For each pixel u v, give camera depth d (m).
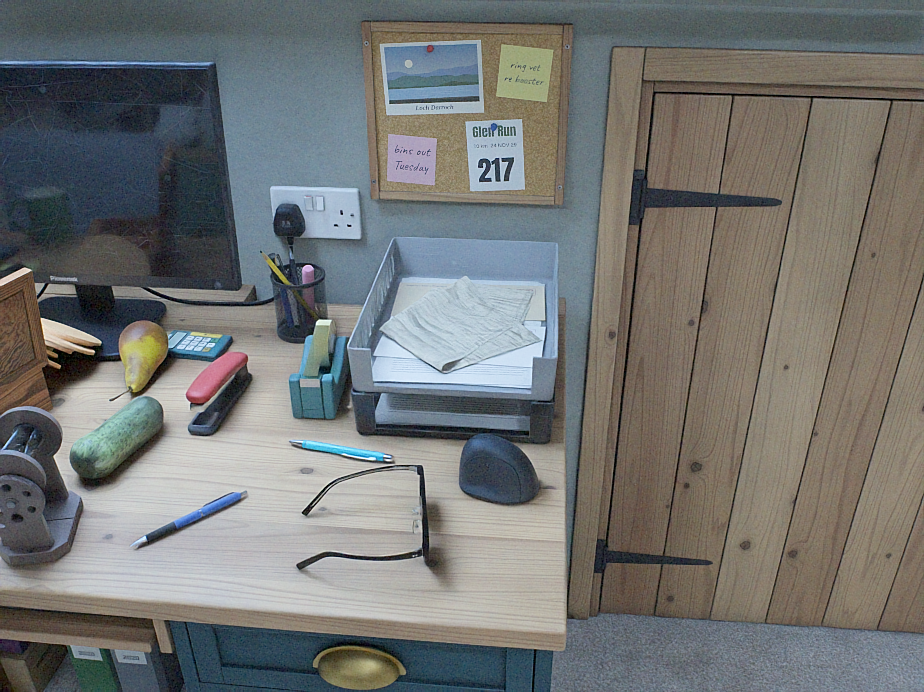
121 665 1.543
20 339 1.082
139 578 0.911
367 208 1.419
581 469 1.623
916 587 1.706
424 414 1.158
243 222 1.454
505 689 0.961
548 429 1.097
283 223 1.411
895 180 1.308
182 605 0.884
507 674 0.947
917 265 1.372
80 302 1.399
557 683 1.686
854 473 1.584
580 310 1.475
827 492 1.611
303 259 1.477
